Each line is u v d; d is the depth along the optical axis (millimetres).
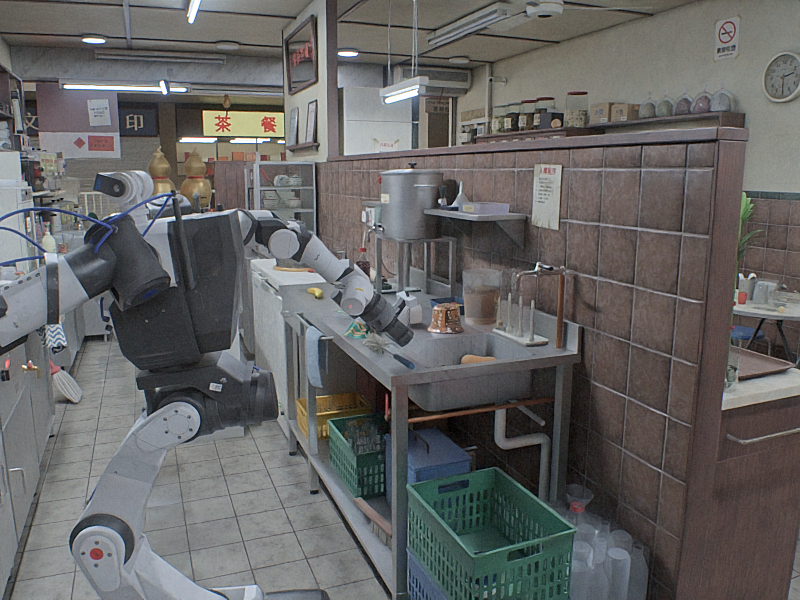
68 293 1101
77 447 3306
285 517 2656
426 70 7220
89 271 1112
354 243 3996
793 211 3867
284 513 2688
